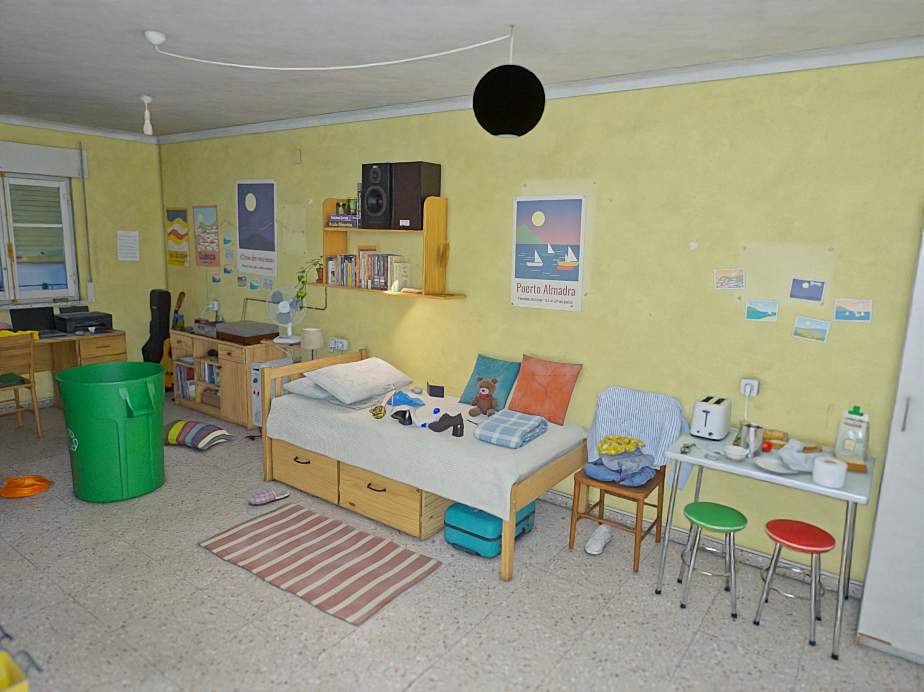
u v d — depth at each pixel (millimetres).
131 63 3368
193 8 2485
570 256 3681
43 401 5648
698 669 2471
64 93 4212
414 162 4016
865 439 2772
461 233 4136
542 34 2676
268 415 4073
